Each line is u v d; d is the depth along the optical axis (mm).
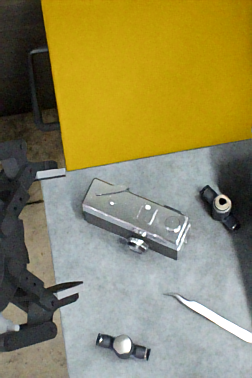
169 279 987
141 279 989
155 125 1319
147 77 1346
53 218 1019
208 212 1010
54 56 1369
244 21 1368
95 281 991
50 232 1014
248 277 982
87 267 997
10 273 554
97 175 1034
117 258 999
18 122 2027
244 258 989
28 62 1377
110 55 1363
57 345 1849
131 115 1327
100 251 1003
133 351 938
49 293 598
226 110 1320
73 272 996
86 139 1318
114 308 980
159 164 1033
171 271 990
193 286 982
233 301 974
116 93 1340
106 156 1307
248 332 962
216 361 953
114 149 1310
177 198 1018
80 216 1018
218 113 1319
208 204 1013
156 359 958
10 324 570
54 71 1361
